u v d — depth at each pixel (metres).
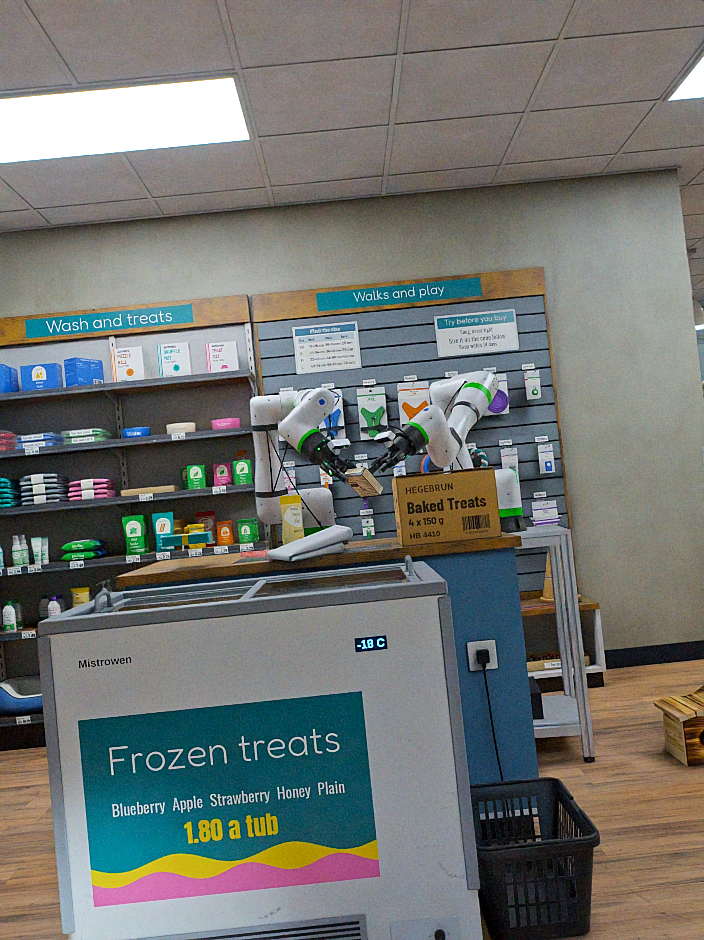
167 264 4.706
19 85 3.182
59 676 1.866
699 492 4.692
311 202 4.721
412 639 1.878
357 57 3.223
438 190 4.732
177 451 4.624
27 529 4.599
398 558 2.526
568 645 3.586
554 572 3.600
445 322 4.673
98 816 1.854
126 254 4.706
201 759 1.862
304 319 4.670
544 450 4.565
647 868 2.287
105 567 4.596
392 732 1.870
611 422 4.701
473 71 3.424
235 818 1.858
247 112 3.564
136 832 1.854
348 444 2.938
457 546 2.529
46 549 4.398
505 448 4.543
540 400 4.668
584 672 3.178
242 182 4.347
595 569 4.669
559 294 4.725
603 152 4.432
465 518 2.574
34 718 4.163
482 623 2.541
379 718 1.870
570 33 3.205
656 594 4.668
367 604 1.880
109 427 4.625
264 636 1.874
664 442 4.700
